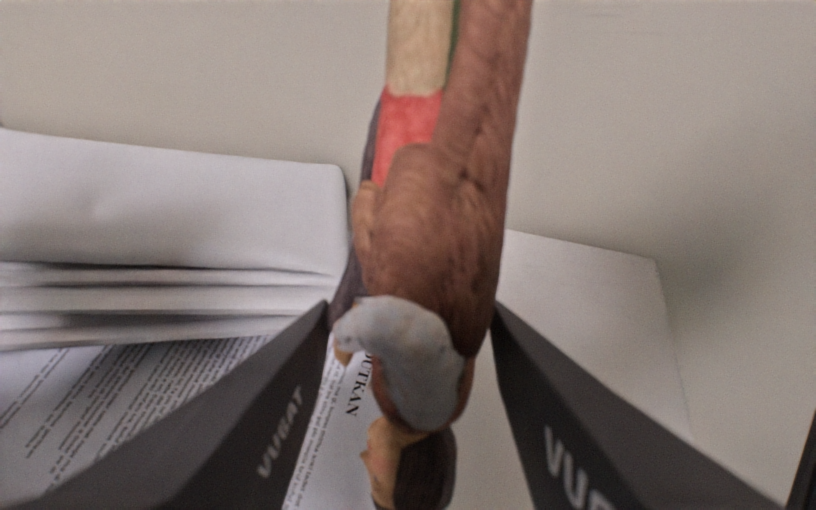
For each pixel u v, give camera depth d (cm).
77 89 28.8
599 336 21.8
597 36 17.4
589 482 5.4
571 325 22.1
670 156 21.1
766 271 25.9
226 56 23.2
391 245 7.0
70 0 22.8
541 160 23.4
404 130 7.4
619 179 23.1
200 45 23.0
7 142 20.9
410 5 7.1
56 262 19.2
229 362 20.2
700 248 25.7
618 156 21.9
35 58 27.3
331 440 18.0
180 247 18.8
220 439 5.2
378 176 7.9
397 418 8.1
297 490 16.7
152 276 18.7
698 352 35.8
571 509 5.9
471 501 16.6
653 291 23.8
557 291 23.6
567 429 5.9
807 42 15.7
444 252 7.0
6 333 17.2
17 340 17.0
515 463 17.6
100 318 18.7
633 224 25.5
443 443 9.2
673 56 17.2
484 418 18.8
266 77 23.6
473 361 8.7
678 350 36.4
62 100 30.2
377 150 7.9
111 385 19.3
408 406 7.1
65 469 17.0
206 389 6.2
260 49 22.2
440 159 6.7
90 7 22.9
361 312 7.3
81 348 20.5
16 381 19.3
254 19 20.9
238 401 6.0
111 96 28.4
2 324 17.7
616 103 19.5
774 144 19.2
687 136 20.0
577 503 5.7
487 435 18.3
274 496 7.0
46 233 17.6
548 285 23.9
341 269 21.1
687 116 19.2
